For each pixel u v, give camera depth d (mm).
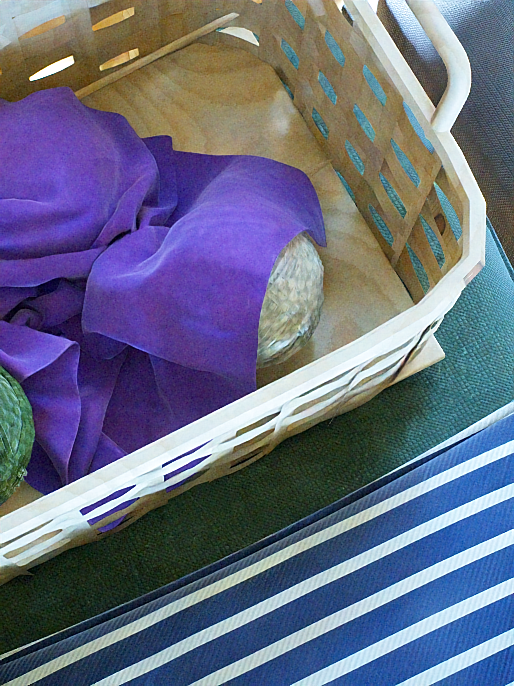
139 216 870
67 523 770
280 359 841
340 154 908
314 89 902
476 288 910
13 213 828
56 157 840
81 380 870
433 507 789
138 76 946
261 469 876
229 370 827
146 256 849
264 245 805
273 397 725
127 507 807
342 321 892
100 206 850
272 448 863
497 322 907
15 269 840
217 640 760
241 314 804
